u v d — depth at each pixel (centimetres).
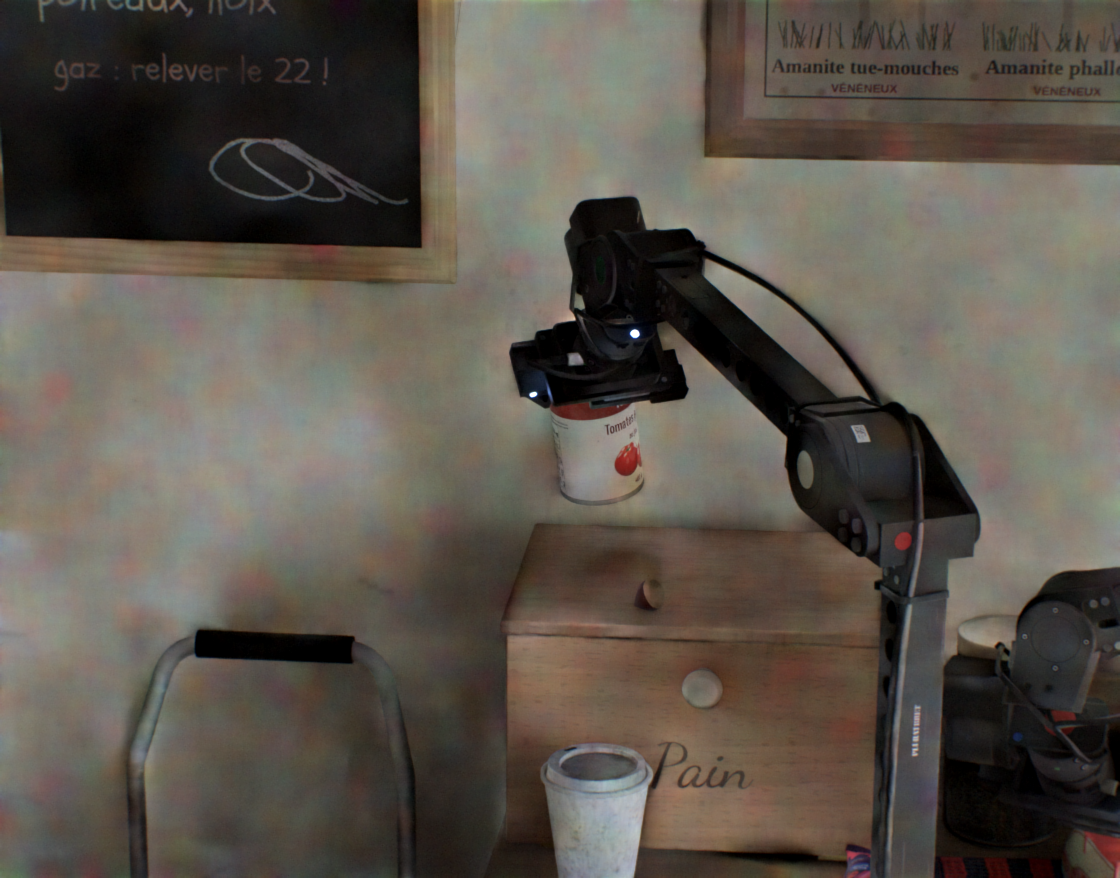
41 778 291.4
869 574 256.2
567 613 246.2
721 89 261.7
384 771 286.8
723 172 266.1
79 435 280.7
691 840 248.6
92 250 273.8
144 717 273.6
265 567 282.3
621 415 250.1
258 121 269.3
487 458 276.5
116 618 285.6
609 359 239.5
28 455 281.9
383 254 270.8
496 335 273.0
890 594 189.8
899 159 261.9
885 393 270.1
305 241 272.0
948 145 260.7
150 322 276.6
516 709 246.8
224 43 267.6
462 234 270.6
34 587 285.7
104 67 269.6
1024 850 250.7
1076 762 211.0
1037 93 260.1
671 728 245.9
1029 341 267.2
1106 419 268.4
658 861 248.2
